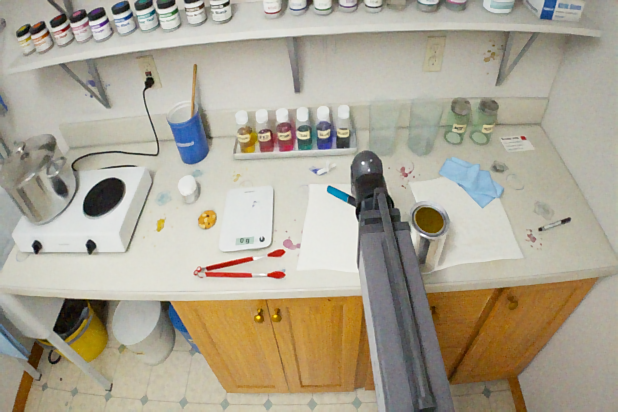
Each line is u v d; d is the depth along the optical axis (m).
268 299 0.988
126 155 1.307
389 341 0.459
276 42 1.129
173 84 1.219
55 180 0.973
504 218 1.019
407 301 0.462
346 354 1.231
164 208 1.119
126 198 1.050
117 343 1.779
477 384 1.569
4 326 1.182
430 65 1.170
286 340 1.156
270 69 1.189
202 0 0.933
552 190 1.080
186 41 0.916
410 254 0.543
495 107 1.157
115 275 0.962
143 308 1.611
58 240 0.981
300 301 0.996
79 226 0.986
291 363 1.281
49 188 0.957
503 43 1.122
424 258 0.879
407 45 1.136
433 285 0.901
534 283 0.909
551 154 1.189
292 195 1.127
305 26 0.902
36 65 0.932
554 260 0.916
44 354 1.730
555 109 1.204
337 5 0.985
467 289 0.916
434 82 1.221
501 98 1.242
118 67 1.168
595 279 0.961
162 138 1.342
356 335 1.135
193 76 1.172
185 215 1.096
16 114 1.267
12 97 1.215
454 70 1.190
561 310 1.078
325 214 1.067
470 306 1.027
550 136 1.244
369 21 0.903
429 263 0.891
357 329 1.108
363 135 1.303
